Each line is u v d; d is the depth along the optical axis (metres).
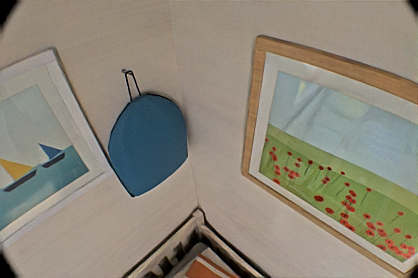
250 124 0.488
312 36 0.311
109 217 0.678
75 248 0.620
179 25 0.505
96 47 0.416
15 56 0.312
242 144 0.582
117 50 0.454
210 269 0.931
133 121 0.515
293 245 0.674
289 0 0.304
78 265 0.662
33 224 0.456
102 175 0.559
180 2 0.461
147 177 0.642
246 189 0.696
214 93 0.550
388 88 0.256
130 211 0.747
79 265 0.666
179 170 0.860
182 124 0.662
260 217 0.730
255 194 0.673
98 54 0.427
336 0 0.260
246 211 0.781
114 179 0.622
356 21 0.257
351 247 0.459
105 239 0.711
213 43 0.461
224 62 0.469
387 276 0.439
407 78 0.246
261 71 0.391
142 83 0.544
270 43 0.347
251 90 0.432
